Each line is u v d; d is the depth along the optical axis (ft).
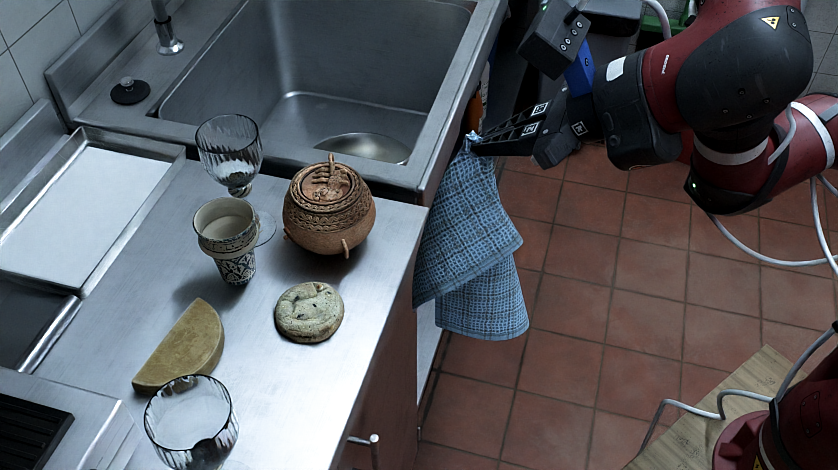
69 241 3.577
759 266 7.246
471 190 2.881
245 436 2.914
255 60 5.365
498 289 3.266
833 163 3.369
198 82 4.688
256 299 3.359
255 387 3.059
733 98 2.096
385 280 3.429
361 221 3.364
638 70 2.256
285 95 5.897
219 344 3.104
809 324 6.786
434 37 5.280
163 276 3.450
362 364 3.130
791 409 2.979
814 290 7.045
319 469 2.823
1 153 3.703
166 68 4.529
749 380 3.780
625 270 7.216
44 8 3.877
